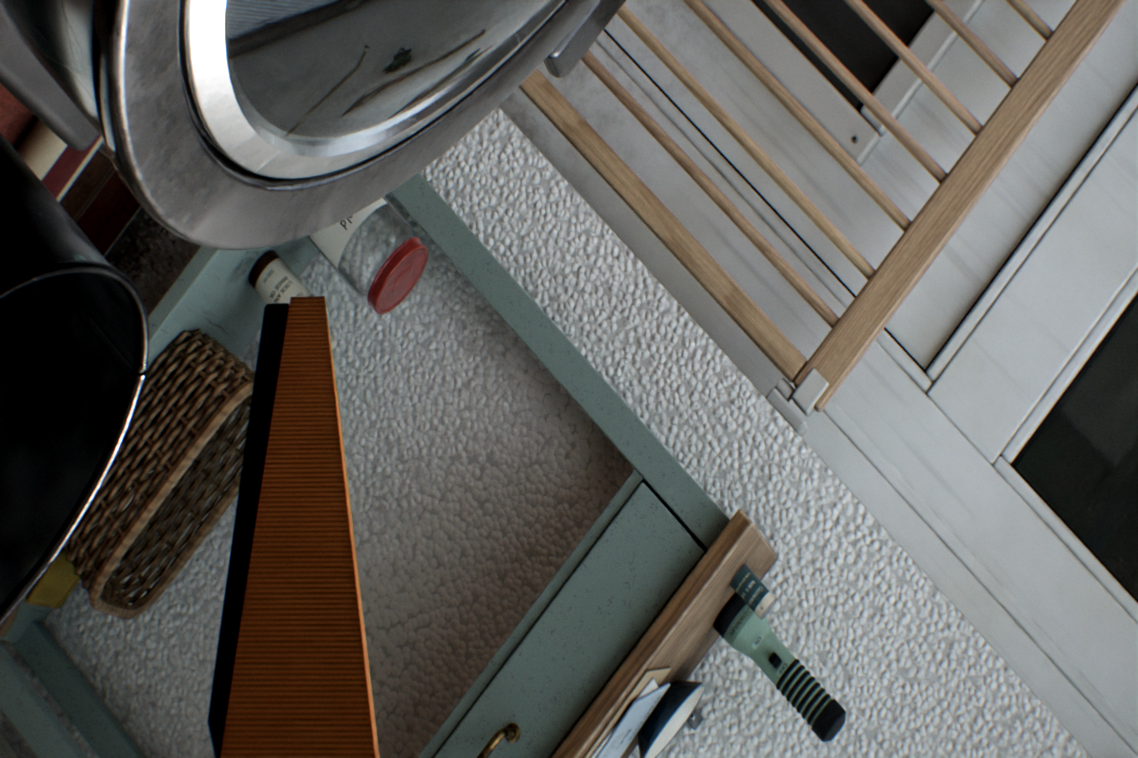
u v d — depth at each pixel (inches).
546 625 100.05
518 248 113.46
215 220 21.24
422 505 112.53
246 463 6.34
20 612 111.84
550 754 99.24
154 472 105.88
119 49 18.10
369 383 113.90
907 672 107.10
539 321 102.10
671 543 99.54
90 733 112.22
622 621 99.46
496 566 111.43
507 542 111.49
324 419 6.36
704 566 98.42
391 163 23.69
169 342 107.26
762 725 108.00
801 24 114.08
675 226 113.60
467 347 113.23
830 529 108.70
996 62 111.93
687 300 116.31
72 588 113.34
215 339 110.48
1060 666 110.37
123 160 19.30
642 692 99.99
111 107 18.65
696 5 115.15
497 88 24.75
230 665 5.93
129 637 114.37
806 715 103.65
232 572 6.11
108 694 114.15
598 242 112.76
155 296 116.66
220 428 112.77
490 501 111.93
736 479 109.87
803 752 107.47
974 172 111.21
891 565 107.93
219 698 5.87
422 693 111.22
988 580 111.58
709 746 108.32
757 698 108.22
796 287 112.30
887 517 112.93
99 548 105.94
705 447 110.36
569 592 100.06
